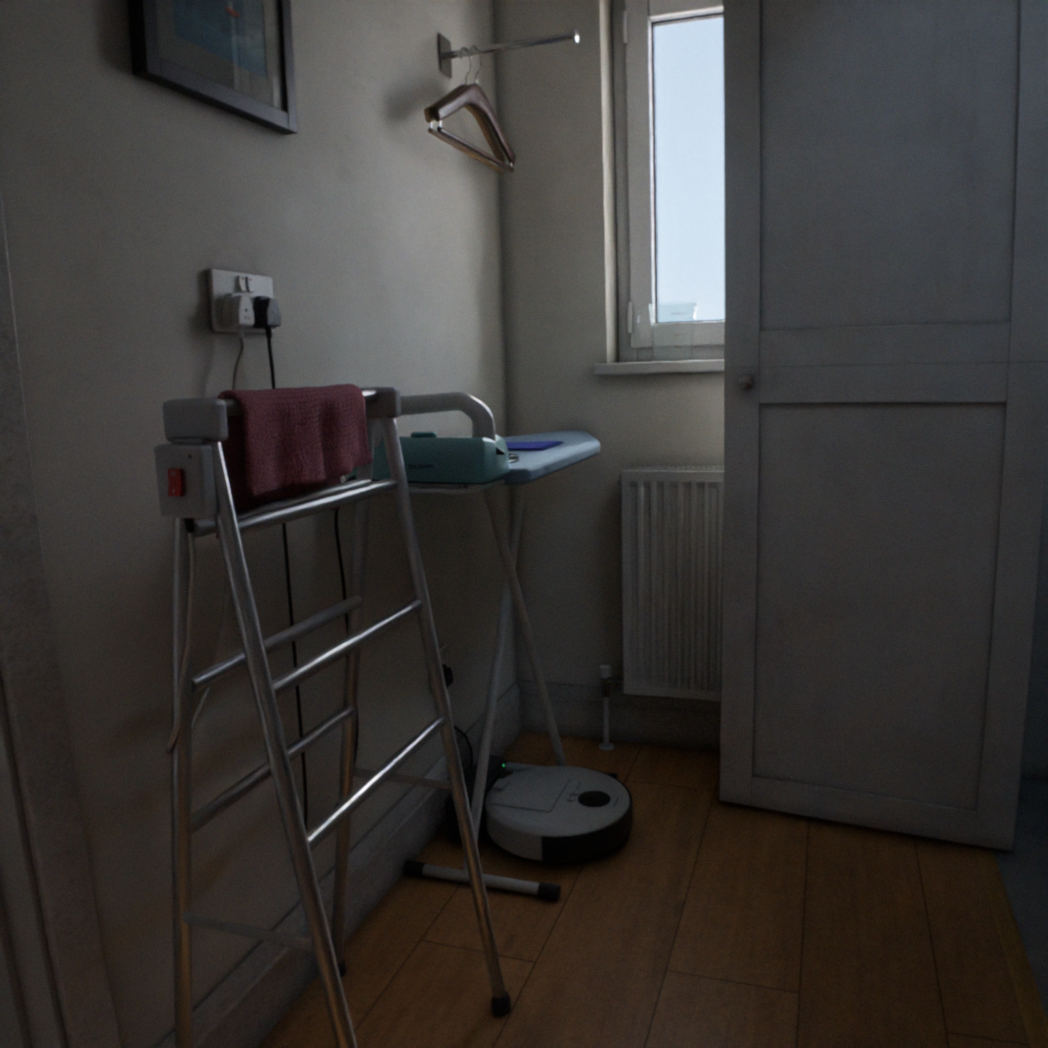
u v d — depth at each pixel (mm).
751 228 1776
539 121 2191
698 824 1950
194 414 880
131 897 1089
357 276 1588
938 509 1717
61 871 965
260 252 1311
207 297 1201
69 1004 975
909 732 1817
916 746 1815
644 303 2292
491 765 2037
